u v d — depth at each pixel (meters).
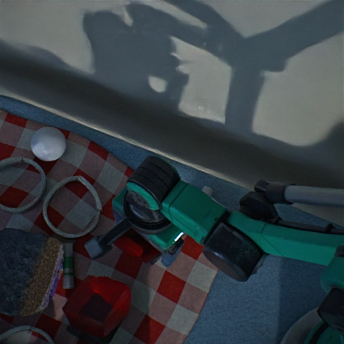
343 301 0.531
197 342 0.917
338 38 0.732
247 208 0.733
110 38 0.926
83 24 0.920
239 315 0.930
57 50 1.022
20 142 0.998
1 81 1.222
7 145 0.997
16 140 0.999
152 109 1.080
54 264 0.918
